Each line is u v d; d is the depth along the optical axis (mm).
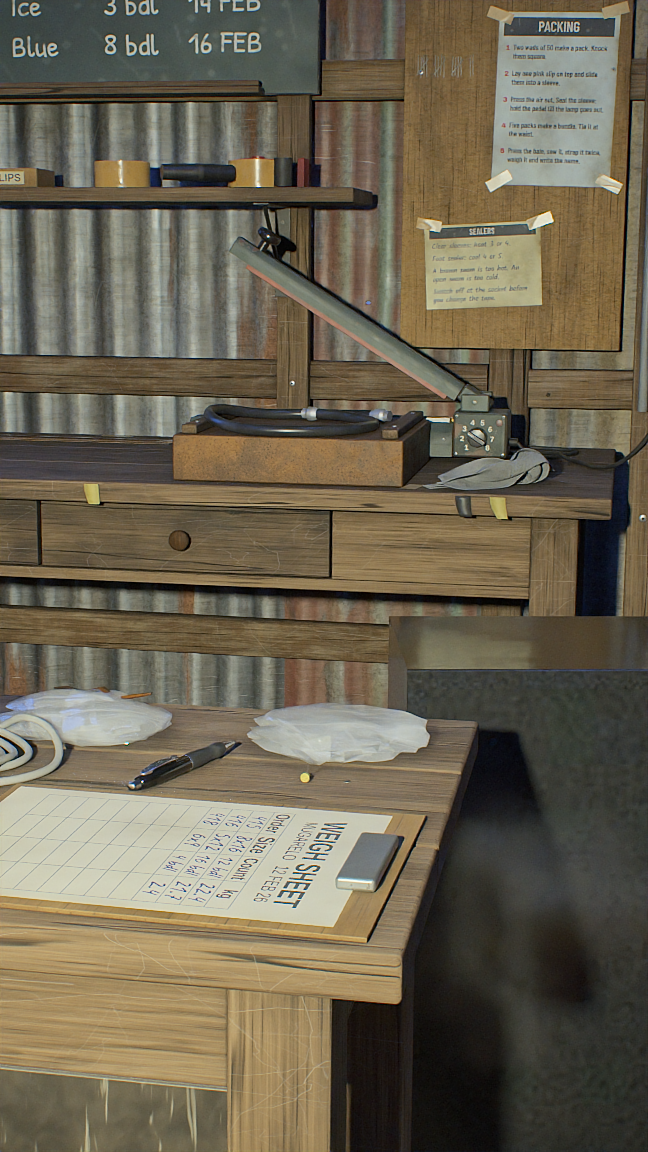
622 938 1757
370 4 3046
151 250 3193
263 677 3311
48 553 2577
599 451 2932
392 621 1915
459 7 2944
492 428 2745
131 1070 1081
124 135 3171
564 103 2941
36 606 3354
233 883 1081
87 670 3378
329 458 2459
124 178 2934
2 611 3330
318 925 1015
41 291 3249
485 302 3030
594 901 1748
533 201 2982
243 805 1235
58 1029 1085
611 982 1766
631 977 1766
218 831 1179
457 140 2987
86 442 3012
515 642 1816
